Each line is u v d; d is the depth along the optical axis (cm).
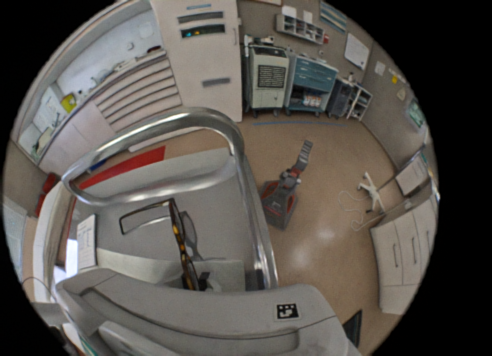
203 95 105.3
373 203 68.2
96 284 5.5
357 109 135.1
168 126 14.9
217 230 16.4
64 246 89.5
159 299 6.2
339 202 85.1
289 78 98.4
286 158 111.7
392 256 30.6
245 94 135.3
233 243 15.5
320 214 84.2
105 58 51.1
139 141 15.8
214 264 14.4
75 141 87.5
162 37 42.8
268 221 87.6
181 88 93.3
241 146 20.3
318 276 63.7
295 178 57.2
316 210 86.2
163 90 89.4
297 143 120.1
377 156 103.3
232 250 15.1
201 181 20.1
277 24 50.1
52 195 37.5
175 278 10.5
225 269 14.0
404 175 55.0
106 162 148.2
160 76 75.8
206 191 19.2
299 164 44.6
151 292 6.8
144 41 57.0
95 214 19.2
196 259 15.0
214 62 75.3
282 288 6.9
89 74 55.4
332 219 80.4
